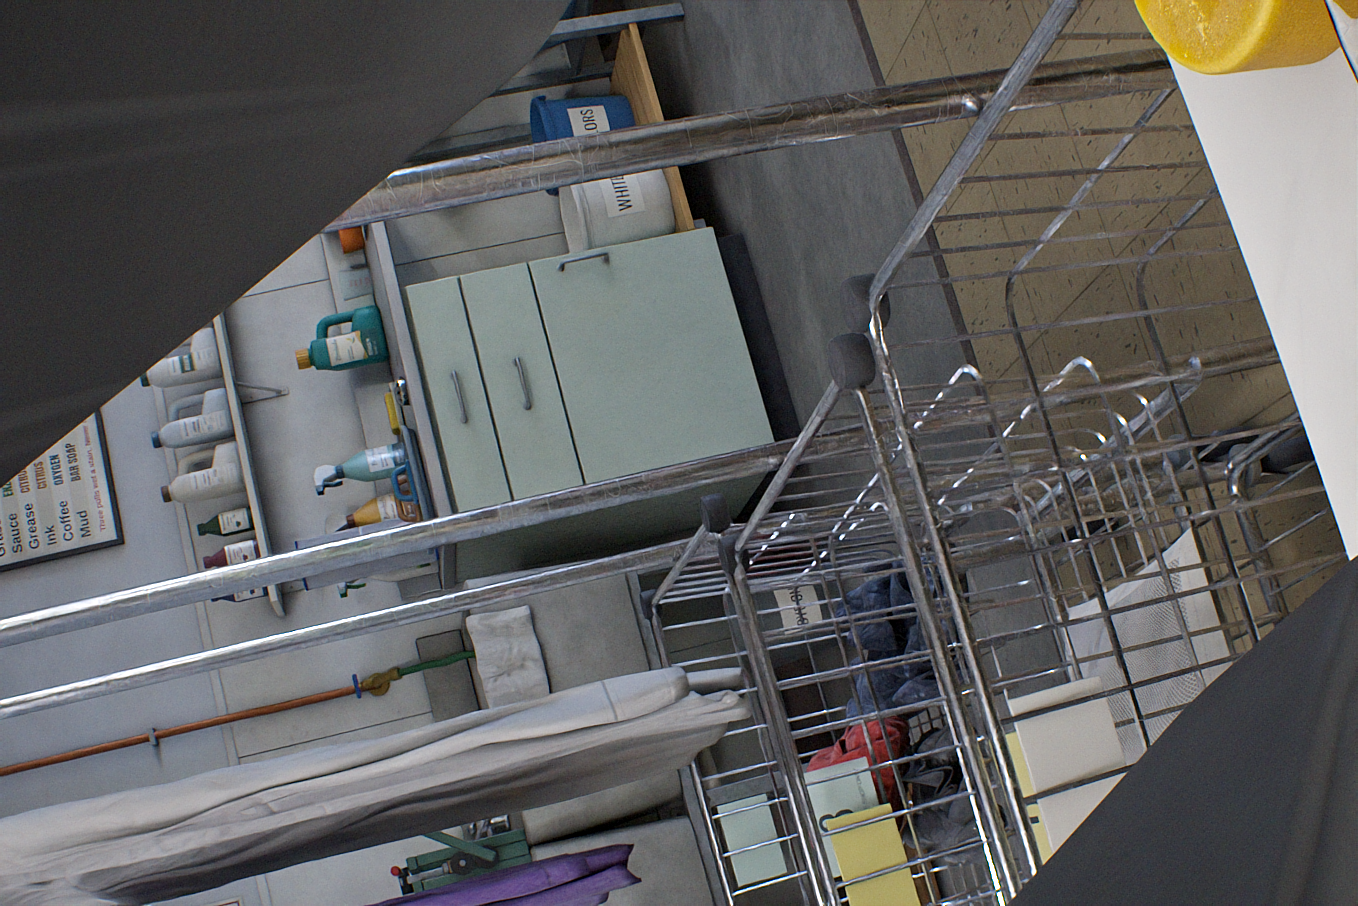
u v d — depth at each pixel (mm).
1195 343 2087
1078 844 67
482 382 3746
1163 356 1163
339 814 1324
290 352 4291
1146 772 67
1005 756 1085
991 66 2473
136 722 3986
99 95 54
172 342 71
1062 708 1099
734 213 4074
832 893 1642
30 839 1052
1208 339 2053
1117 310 2273
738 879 2229
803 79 3334
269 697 4065
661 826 3565
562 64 4645
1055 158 2344
